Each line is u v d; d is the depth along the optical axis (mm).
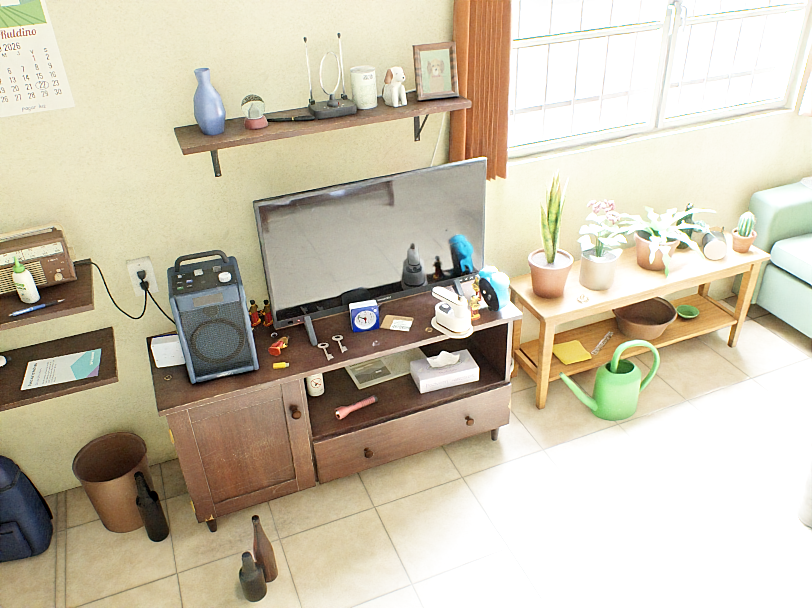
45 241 1890
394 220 2131
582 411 2719
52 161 1926
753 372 2875
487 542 2218
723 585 2050
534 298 2567
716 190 2967
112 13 1803
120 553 2237
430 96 2113
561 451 2542
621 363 2696
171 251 2187
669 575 2087
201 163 2085
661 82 2633
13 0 1698
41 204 1971
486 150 2343
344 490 2427
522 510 2320
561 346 2817
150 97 1940
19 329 2125
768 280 3032
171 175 2069
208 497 2173
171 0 1840
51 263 1925
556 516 2293
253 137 1904
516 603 2031
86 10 1778
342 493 2416
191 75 1952
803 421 2618
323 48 2053
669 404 2732
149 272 2158
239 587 2114
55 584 2148
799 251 2863
